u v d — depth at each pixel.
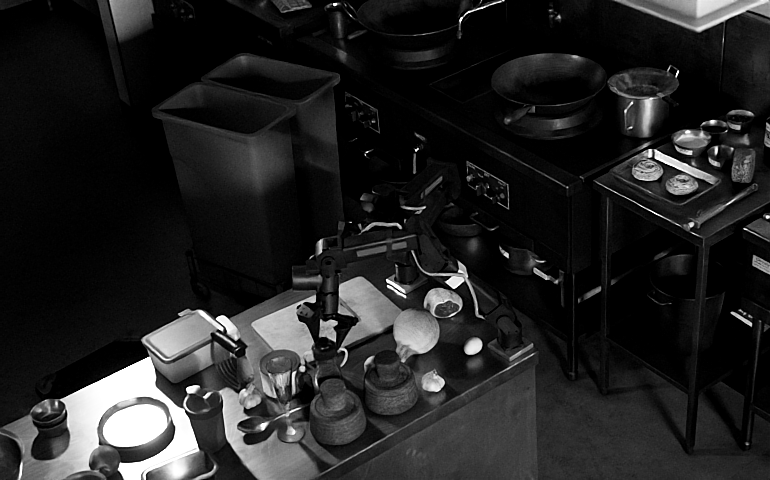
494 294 3.097
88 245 5.480
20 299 5.175
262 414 3.061
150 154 6.130
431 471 3.135
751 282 3.687
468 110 4.426
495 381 3.122
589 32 4.622
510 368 3.137
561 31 4.754
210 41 5.698
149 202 5.744
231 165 4.496
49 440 3.049
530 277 4.671
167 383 3.194
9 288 5.251
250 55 4.908
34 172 6.078
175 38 5.968
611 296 4.530
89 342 4.885
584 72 4.385
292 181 4.645
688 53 4.243
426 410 3.022
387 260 3.573
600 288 4.432
